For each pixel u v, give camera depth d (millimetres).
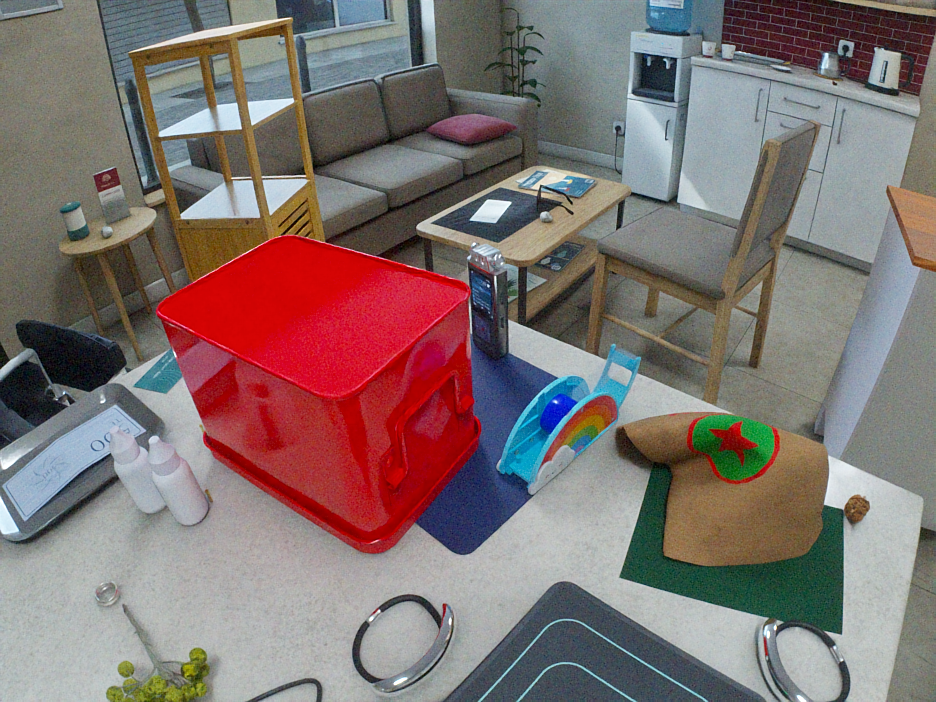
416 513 444
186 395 589
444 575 411
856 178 2344
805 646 336
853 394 1307
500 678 328
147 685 289
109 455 509
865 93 2146
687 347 2115
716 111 2667
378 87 2814
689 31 2977
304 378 353
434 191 2694
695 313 2304
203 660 317
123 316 2046
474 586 402
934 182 2444
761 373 1969
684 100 2954
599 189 2329
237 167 2316
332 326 400
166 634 364
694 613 371
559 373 600
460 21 3448
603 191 2310
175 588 397
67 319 2235
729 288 1523
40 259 2049
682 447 439
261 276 466
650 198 3321
